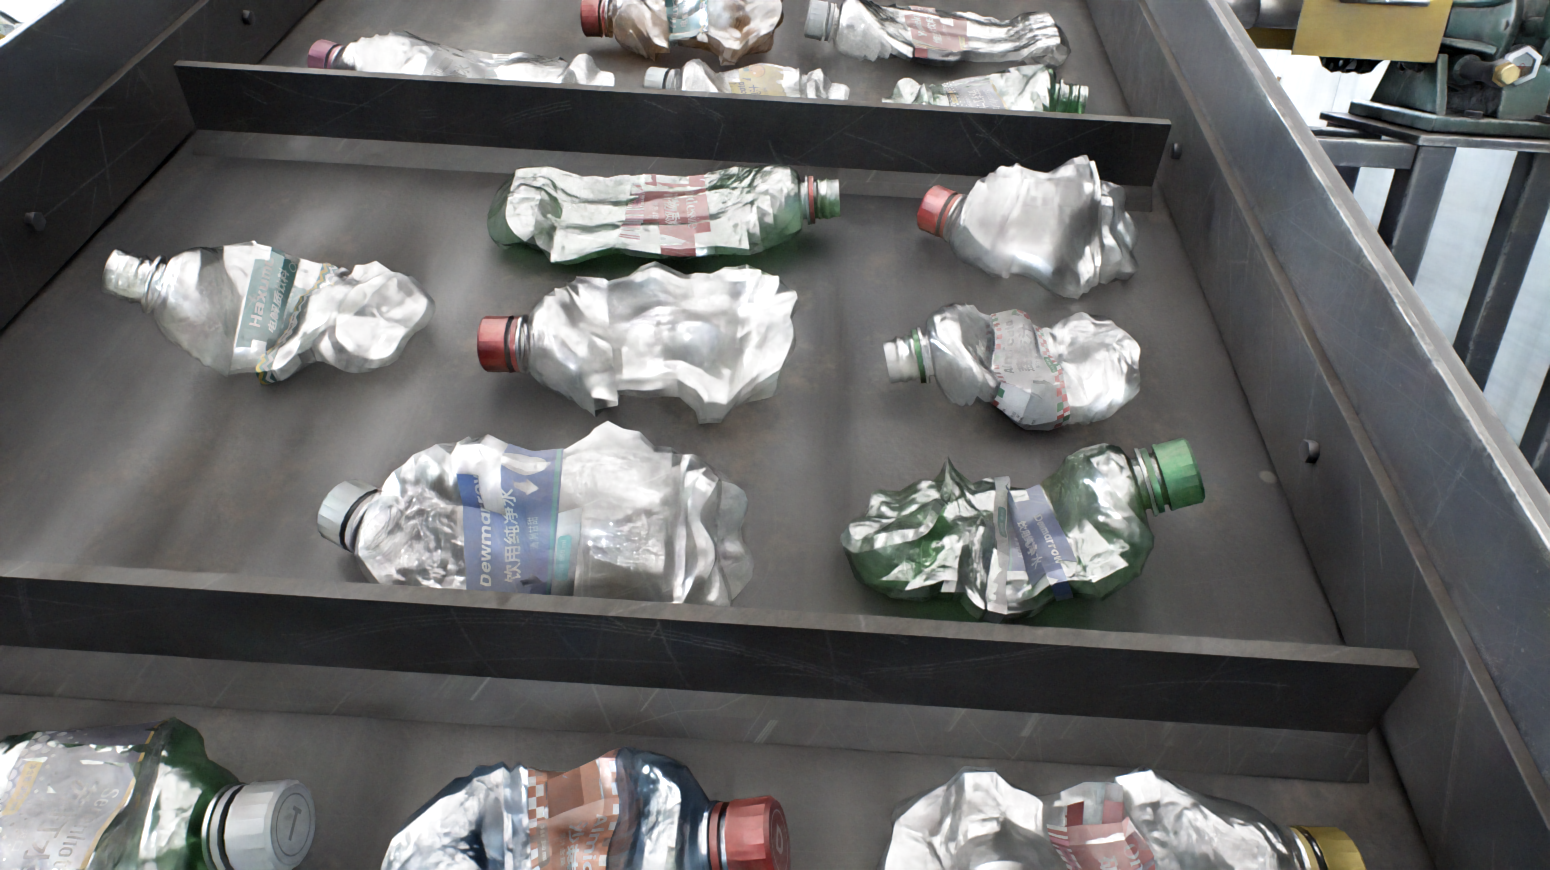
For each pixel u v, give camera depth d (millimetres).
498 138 739
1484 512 391
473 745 421
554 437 551
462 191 722
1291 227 561
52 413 550
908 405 580
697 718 428
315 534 497
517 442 547
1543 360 4228
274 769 411
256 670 431
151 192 707
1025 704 425
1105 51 931
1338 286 508
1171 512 529
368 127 739
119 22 684
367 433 548
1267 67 892
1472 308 1480
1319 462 502
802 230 703
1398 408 451
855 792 413
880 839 399
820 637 401
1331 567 485
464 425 555
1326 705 414
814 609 477
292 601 402
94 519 499
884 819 405
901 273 671
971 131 718
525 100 719
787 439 556
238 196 707
